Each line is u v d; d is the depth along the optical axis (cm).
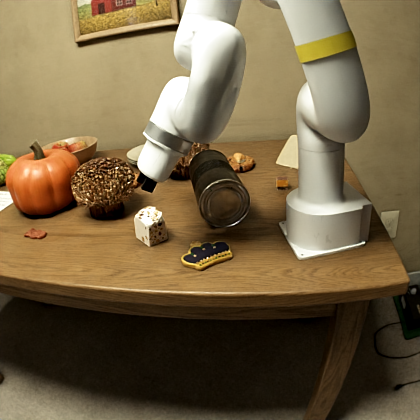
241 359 122.2
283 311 59.4
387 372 95.8
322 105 42.6
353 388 95.1
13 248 69.7
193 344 132.9
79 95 133.8
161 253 64.2
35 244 70.9
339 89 40.7
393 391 83.9
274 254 59.8
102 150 135.2
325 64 39.8
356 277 50.1
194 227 72.1
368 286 47.7
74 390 108.7
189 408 101.5
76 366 122.1
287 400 98.8
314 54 39.6
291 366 114.4
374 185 126.6
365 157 123.5
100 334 141.3
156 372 119.6
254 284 52.9
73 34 125.1
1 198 98.4
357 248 57.3
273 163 101.3
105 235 72.5
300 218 57.6
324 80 40.8
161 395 108.2
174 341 135.4
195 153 93.3
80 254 66.1
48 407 96.4
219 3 46.1
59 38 126.5
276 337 130.6
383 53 108.6
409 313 115.2
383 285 47.1
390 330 117.6
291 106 122.1
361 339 118.5
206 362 122.8
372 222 64.3
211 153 83.3
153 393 109.2
